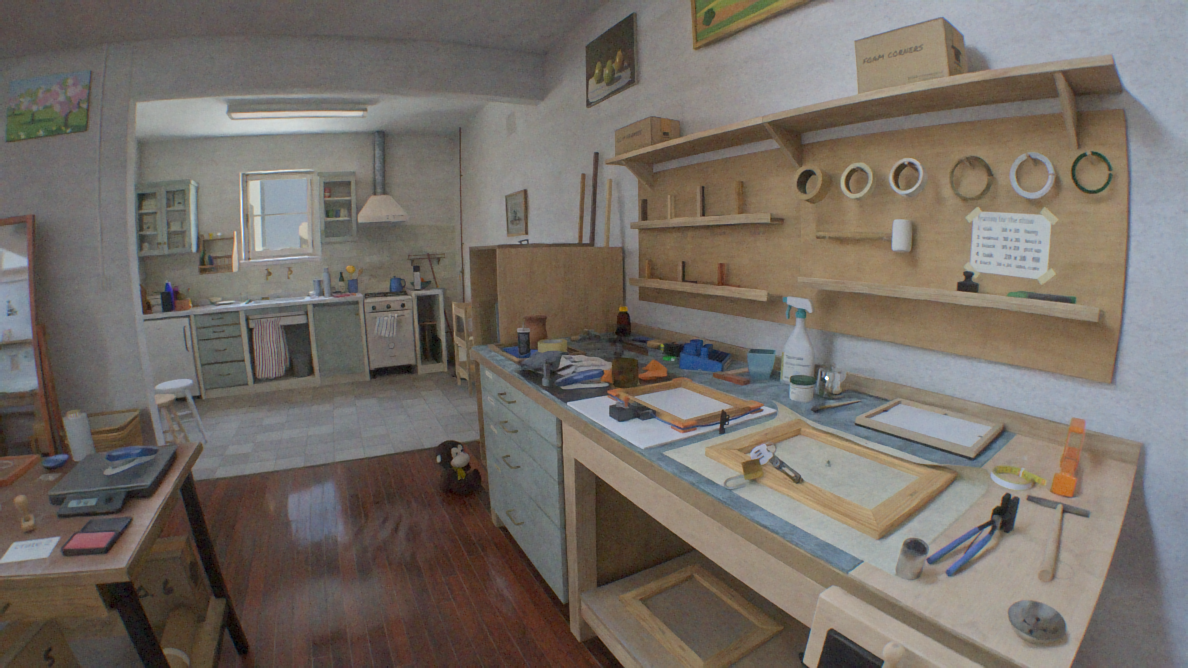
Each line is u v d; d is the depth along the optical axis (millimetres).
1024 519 605
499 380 1830
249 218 4503
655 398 1344
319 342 4514
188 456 1101
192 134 3859
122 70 1875
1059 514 575
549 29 2706
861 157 1279
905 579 530
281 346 4372
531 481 1635
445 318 5474
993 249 980
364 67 2584
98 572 585
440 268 5574
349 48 2517
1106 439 740
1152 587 628
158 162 3866
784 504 758
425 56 2748
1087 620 370
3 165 1582
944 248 1097
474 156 4703
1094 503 597
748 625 1255
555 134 3060
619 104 2386
